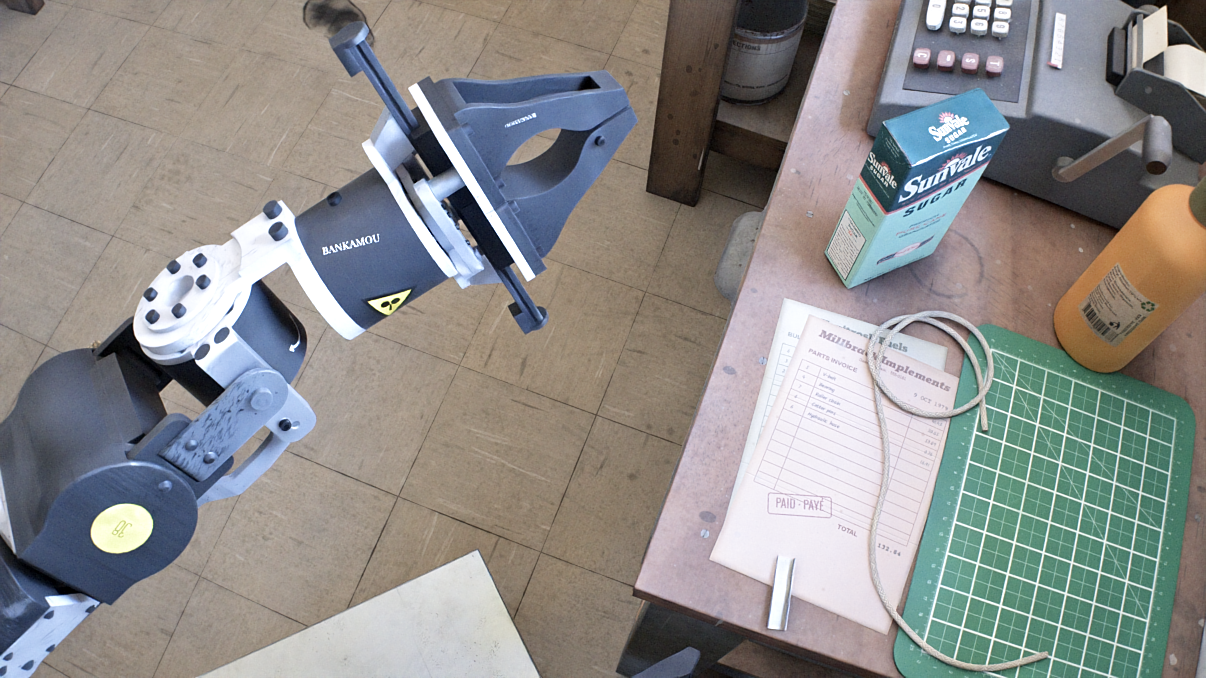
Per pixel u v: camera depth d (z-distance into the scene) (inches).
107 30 69.75
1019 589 26.04
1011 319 29.80
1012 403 28.45
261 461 15.89
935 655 25.09
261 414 14.57
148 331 14.30
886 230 26.90
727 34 48.43
